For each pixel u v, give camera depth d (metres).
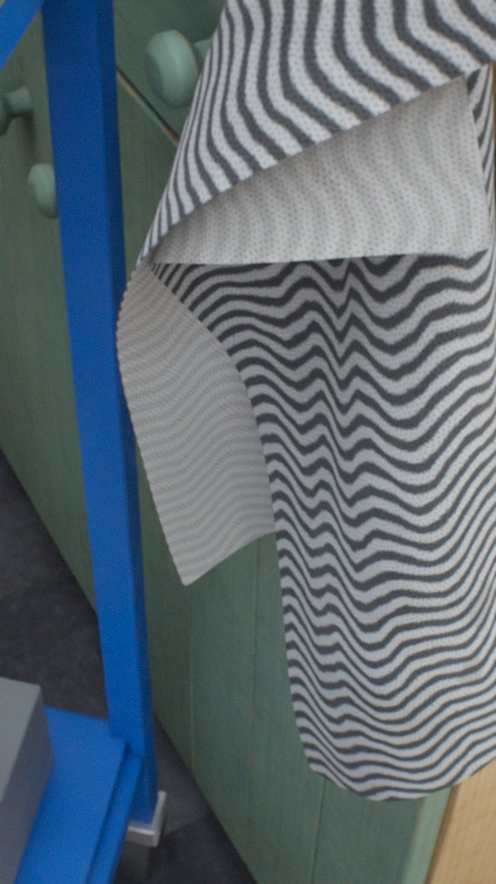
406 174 0.378
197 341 0.527
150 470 0.566
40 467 1.275
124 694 0.990
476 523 0.486
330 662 0.555
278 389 0.533
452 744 0.557
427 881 0.817
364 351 0.454
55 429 1.169
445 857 0.790
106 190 0.671
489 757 0.571
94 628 1.368
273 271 0.498
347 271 0.456
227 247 0.414
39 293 1.063
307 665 0.579
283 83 0.359
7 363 1.249
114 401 0.774
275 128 0.363
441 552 0.484
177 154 0.410
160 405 0.541
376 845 0.813
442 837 0.771
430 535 0.478
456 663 0.526
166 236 0.436
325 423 0.507
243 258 0.412
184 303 0.504
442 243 0.383
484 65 0.344
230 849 1.213
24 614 1.377
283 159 0.364
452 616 0.508
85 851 0.974
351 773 0.587
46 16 0.606
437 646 0.517
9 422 1.331
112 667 0.968
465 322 0.428
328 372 0.494
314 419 0.517
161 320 0.504
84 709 1.306
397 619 0.506
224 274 0.499
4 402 1.320
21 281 1.101
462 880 0.836
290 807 0.944
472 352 0.437
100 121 0.642
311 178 0.391
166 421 0.551
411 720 0.543
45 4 0.601
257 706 0.929
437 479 0.463
